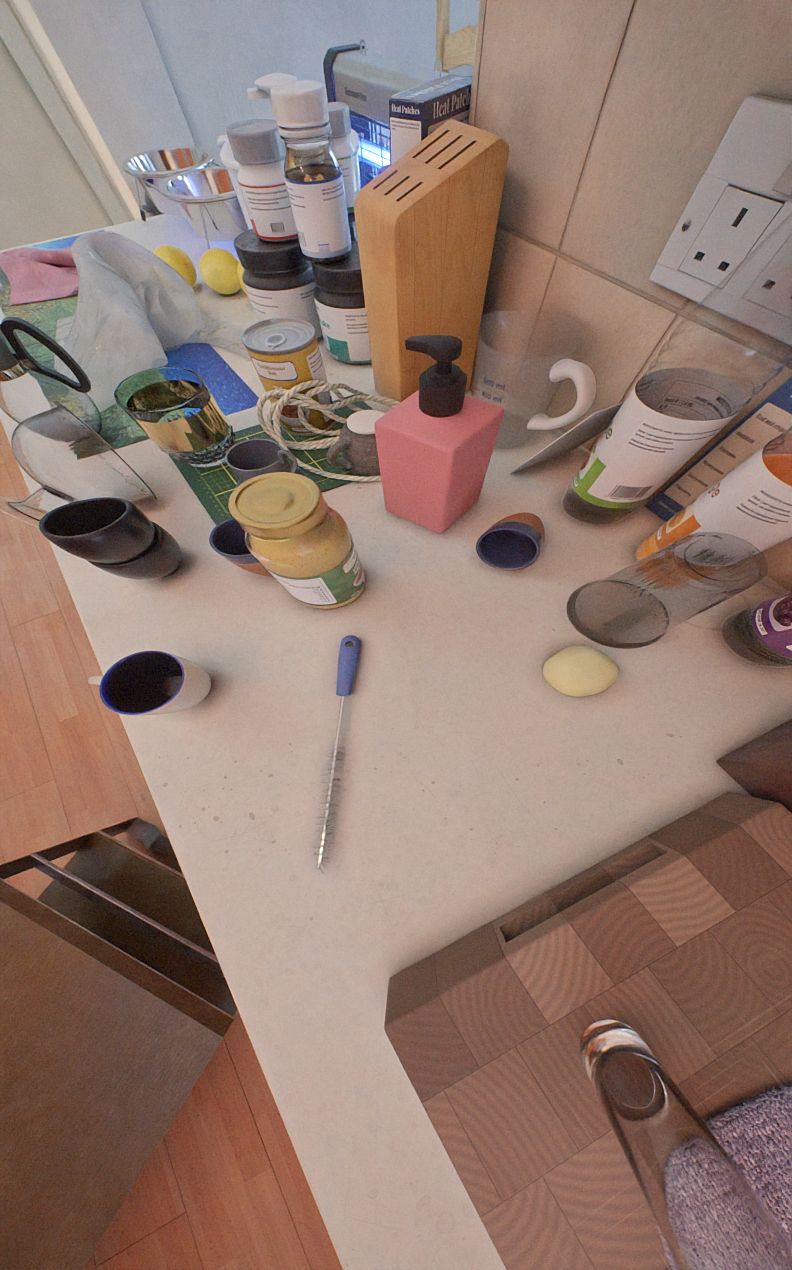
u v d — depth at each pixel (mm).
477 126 310
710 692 304
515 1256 164
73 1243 480
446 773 285
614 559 362
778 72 186
